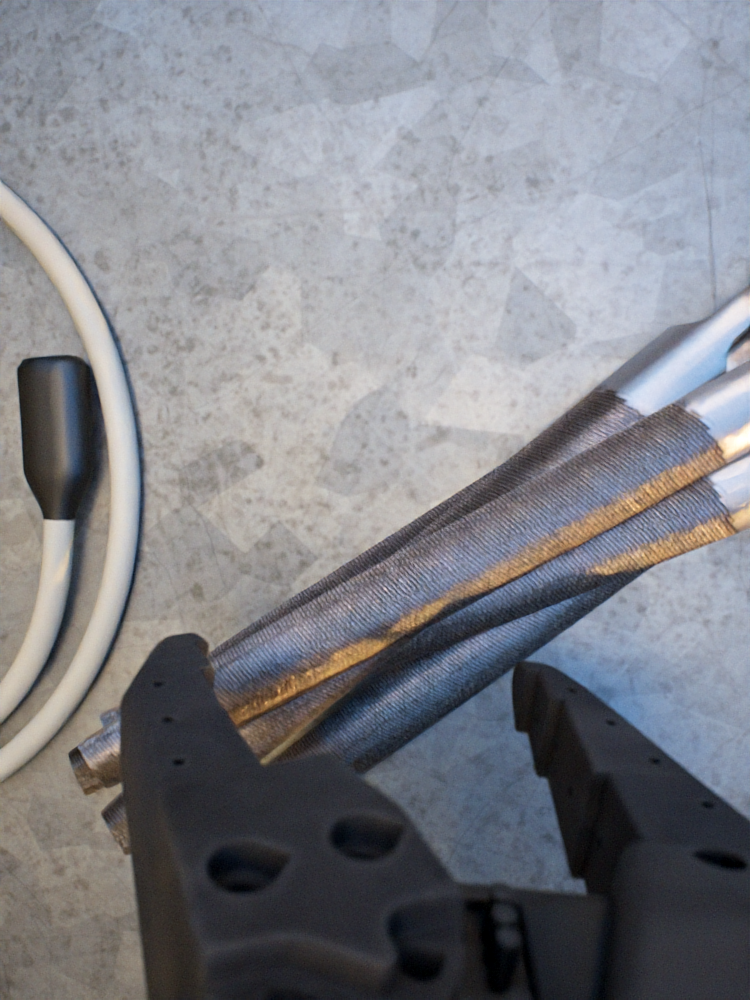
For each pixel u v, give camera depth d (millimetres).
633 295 162
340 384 171
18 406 180
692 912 60
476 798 172
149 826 84
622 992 54
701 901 62
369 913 57
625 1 159
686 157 159
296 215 170
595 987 61
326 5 167
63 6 174
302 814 67
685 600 164
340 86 167
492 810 172
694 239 160
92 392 178
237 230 172
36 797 185
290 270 171
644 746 110
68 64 174
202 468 176
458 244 166
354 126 167
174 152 172
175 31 171
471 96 164
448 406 168
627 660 166
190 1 170
